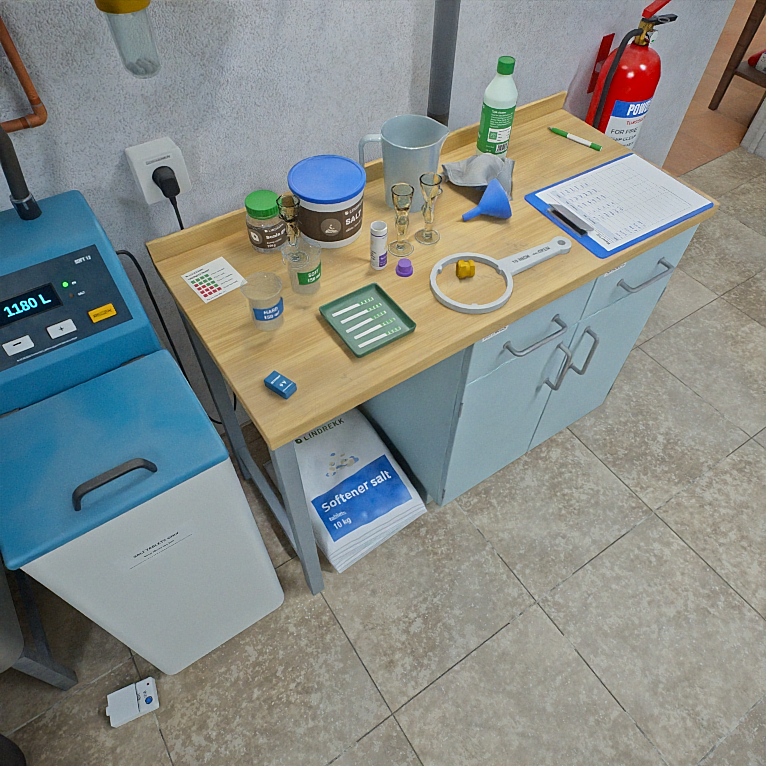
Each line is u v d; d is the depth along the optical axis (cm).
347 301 100.6
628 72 141.1
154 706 131.2
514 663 140.2
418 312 100.0
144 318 94.9
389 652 141.3
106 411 91.2
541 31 133.8
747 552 158.0
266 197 103.3
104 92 91.2
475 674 138.6
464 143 131.3
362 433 160.0
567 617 146.9
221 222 108.8
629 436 180.0
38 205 91.3
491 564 154.8
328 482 151.7
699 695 136.8
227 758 128.0
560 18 134.5
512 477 170.7
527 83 142.4
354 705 134.4
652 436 180.1
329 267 106.7
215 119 104.0
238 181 115.0
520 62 136.5
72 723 131.8
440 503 155.3
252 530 110.7
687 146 280.9
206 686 136.4
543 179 124.5
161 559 97.9
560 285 104.5
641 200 119.5
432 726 132.1
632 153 130.3
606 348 145.6
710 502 166.8
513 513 163.8
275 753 128.6
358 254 109.0
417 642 142.7
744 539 160.2
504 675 138.6
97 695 135.1
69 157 94.7
